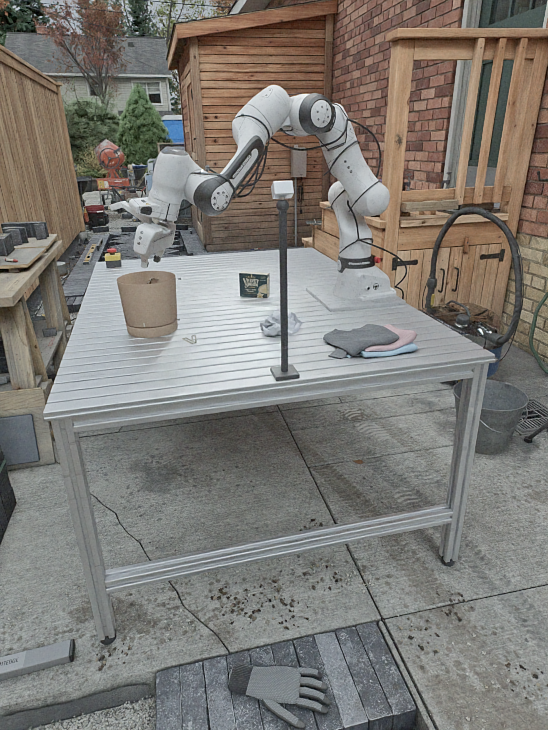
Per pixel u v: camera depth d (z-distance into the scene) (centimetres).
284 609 148.0
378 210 160.5
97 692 131.0
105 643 138.9
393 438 230.4
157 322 147.8
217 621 144.9
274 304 177.5
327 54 583.1
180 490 199.3
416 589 153.5
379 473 206.5
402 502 189.8
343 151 154.4
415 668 131.2
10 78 470.5
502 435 211.6
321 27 573.2
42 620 146.8
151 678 133.5
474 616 144.9
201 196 133.5
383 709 122.2
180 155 131.8
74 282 506.7
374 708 122.4
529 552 166.5
